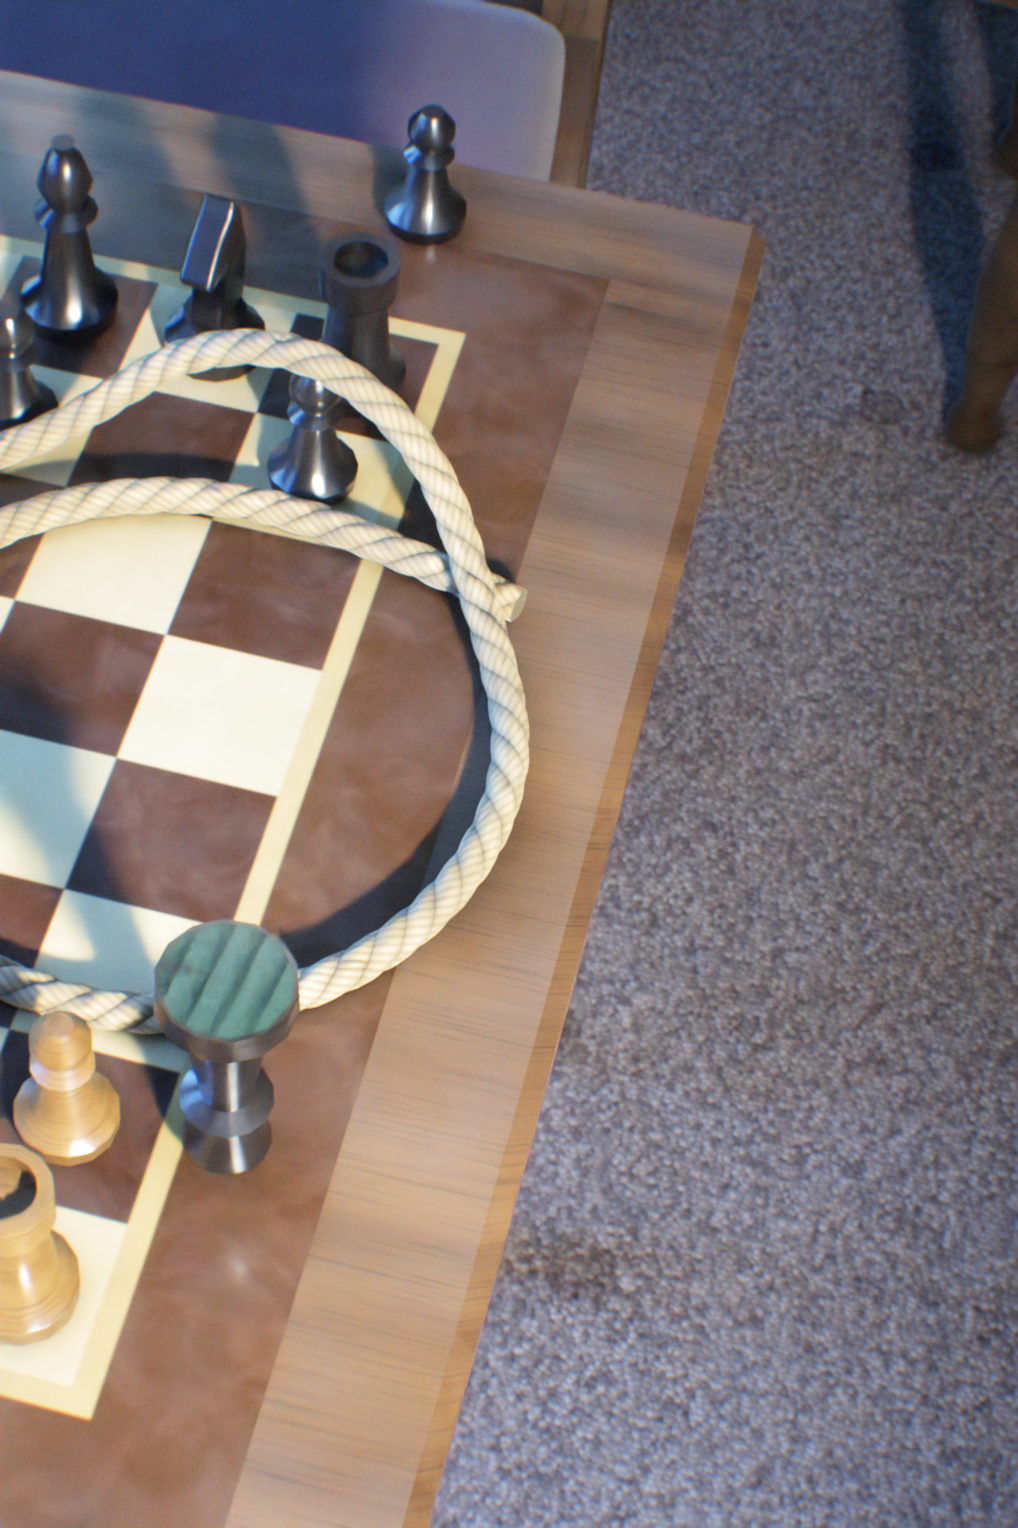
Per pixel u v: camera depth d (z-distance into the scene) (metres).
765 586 1.876
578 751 0.885
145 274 0.995
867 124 2.164
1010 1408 1.539
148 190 1.021
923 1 2.264
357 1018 0.822
